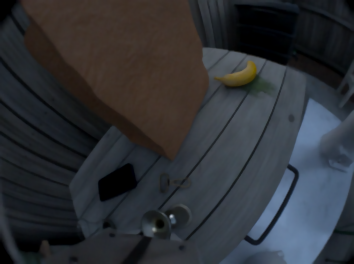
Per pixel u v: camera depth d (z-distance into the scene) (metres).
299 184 0.276
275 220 0.155
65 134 0.350
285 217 0.245
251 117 0.266
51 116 0.280
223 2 0.553
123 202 0.254
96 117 0.437
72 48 0.057
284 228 0.227
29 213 0.223
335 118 0.293
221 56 0.435
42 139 0.271
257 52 0.660
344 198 0.143
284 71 0.303
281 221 0.245
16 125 0.164
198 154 0.264
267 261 0.163
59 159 0.356
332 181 0.208
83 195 0.298
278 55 0.553
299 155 0.321
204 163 0.250
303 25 0.684
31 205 0.239
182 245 0.079
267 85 0.297
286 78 0.287
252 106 0.280
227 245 0.153
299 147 0.333
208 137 0.277
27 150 0.223
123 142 0.352
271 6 0.319
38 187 0.280
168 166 0.271
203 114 0.313
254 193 0.188
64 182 0.401
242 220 0.170
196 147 0.274
